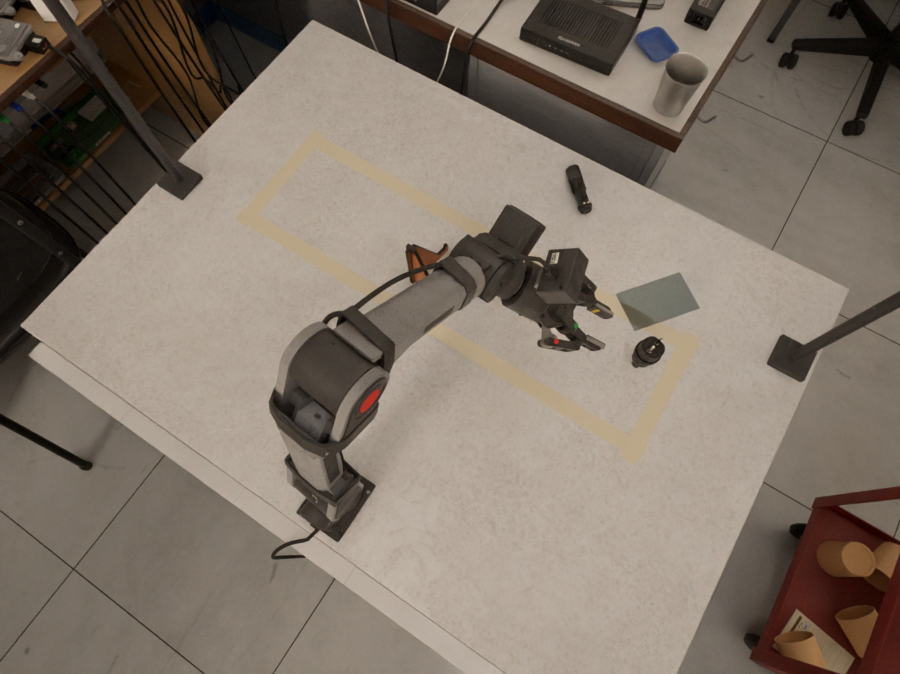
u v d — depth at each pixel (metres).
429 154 1.079
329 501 0.677
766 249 1.006
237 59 2.083
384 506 0.864
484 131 1.096
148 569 1.501
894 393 1.644
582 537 0.847
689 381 0.926
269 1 1.886
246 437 0.901
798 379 0.918
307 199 1.048
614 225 1.024
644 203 1.039
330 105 1.120
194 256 1.010
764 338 0.950
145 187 1.900
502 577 0.829
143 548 1.519
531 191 1.050
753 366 0.934
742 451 0.887
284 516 0.863
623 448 0.890
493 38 1.095
